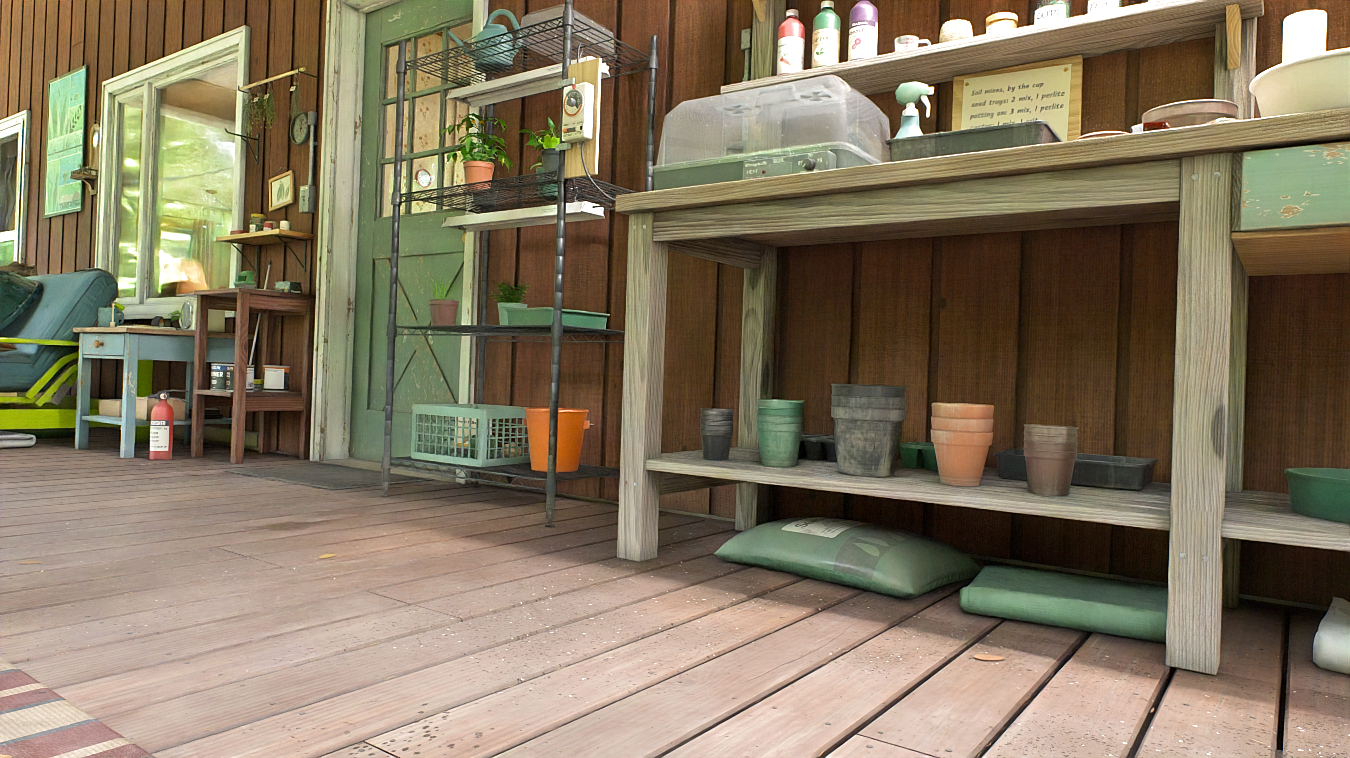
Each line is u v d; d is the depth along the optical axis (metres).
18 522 2.235
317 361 3.873
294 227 4.051
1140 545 1.969
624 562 2.016
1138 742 1.133
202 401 3.863
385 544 2.125
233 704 1.106
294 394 3.884
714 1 2.695
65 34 5.722
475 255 3.281
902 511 2.299
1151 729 1.133
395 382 3.770
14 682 1.135
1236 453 1.789
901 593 1.743
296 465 3.611
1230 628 1.635
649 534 2.051
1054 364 2.087
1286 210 1.300
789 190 1.782
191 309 3.994
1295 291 1.813
